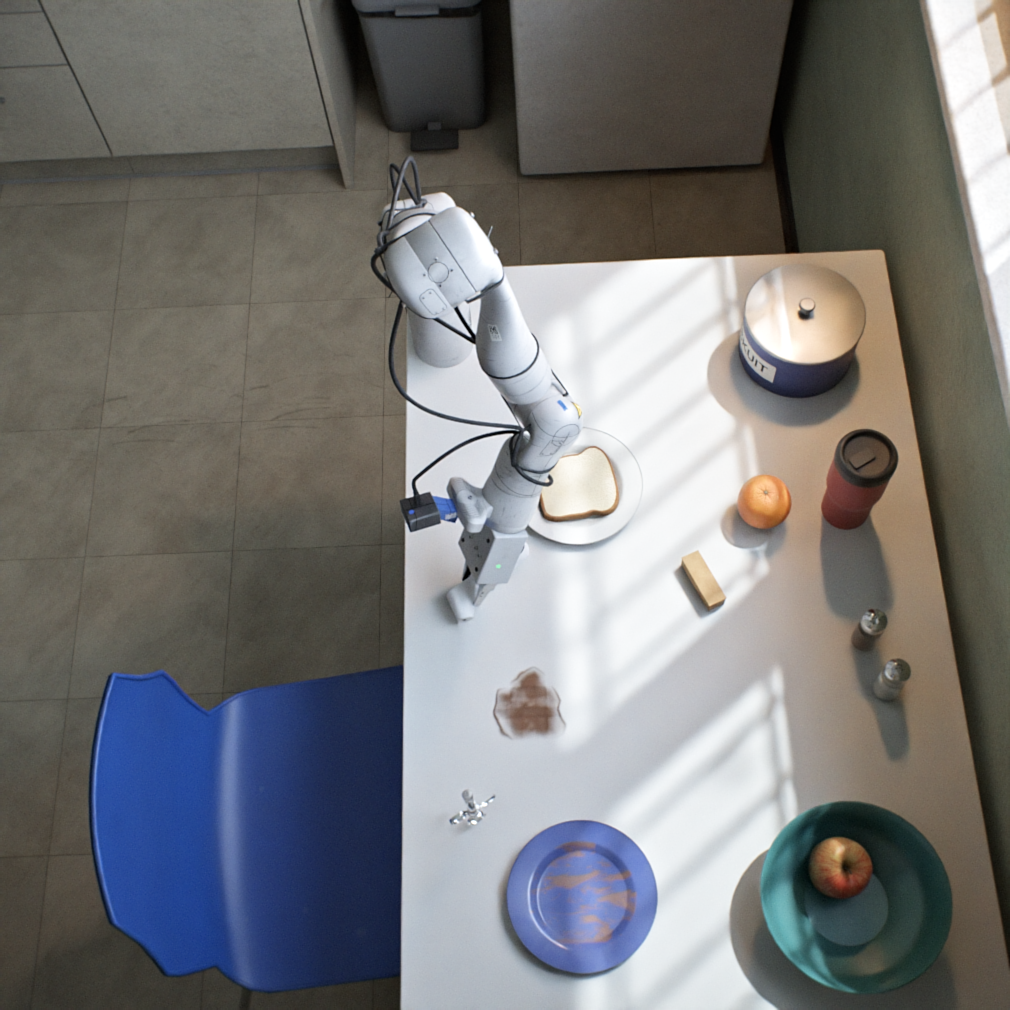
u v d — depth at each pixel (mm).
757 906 1718
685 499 1967
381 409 2890
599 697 1843
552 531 1937
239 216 3124
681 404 2035
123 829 1799
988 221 1614
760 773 1791
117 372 2954
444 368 2078
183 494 2819
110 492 2828
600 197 3110
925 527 1934
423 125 3186
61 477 2847
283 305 3014
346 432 2869
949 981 1671
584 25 2679
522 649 1877
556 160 3045
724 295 2116
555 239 3064
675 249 3040
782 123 3069
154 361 2963
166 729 1975
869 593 1894
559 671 1861
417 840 1769
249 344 2973
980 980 1670
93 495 2826
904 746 1799
